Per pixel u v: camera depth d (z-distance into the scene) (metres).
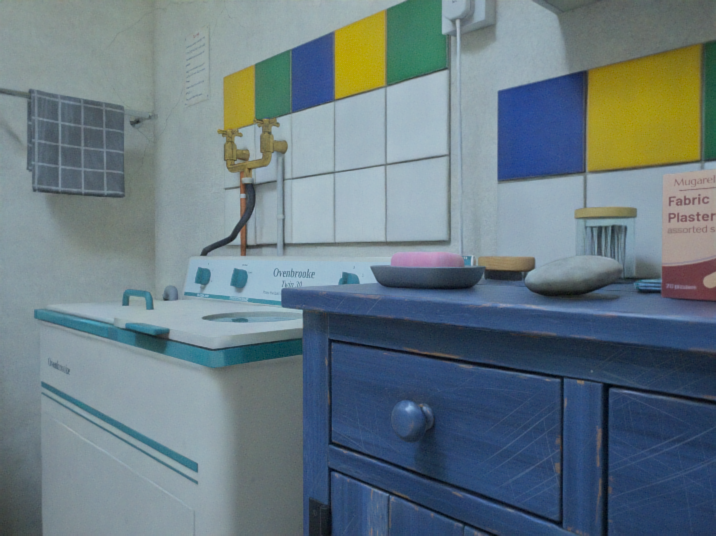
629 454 0.404
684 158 0.758
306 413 0.662
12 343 1.643
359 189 1.200
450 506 0.515
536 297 0.509
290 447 0.794
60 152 1.601
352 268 1.045
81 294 1.767
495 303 0.459
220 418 0.728
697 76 0.745
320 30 1.297
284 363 0.784
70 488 1.101
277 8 1.412
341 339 0.616
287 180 1.378
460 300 0.485
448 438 0.518
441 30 1.040
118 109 1.710
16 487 1.655
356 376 0.603
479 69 0.996
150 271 1.914
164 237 1.873
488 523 0.487
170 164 1.834
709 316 0.355
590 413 0.422
